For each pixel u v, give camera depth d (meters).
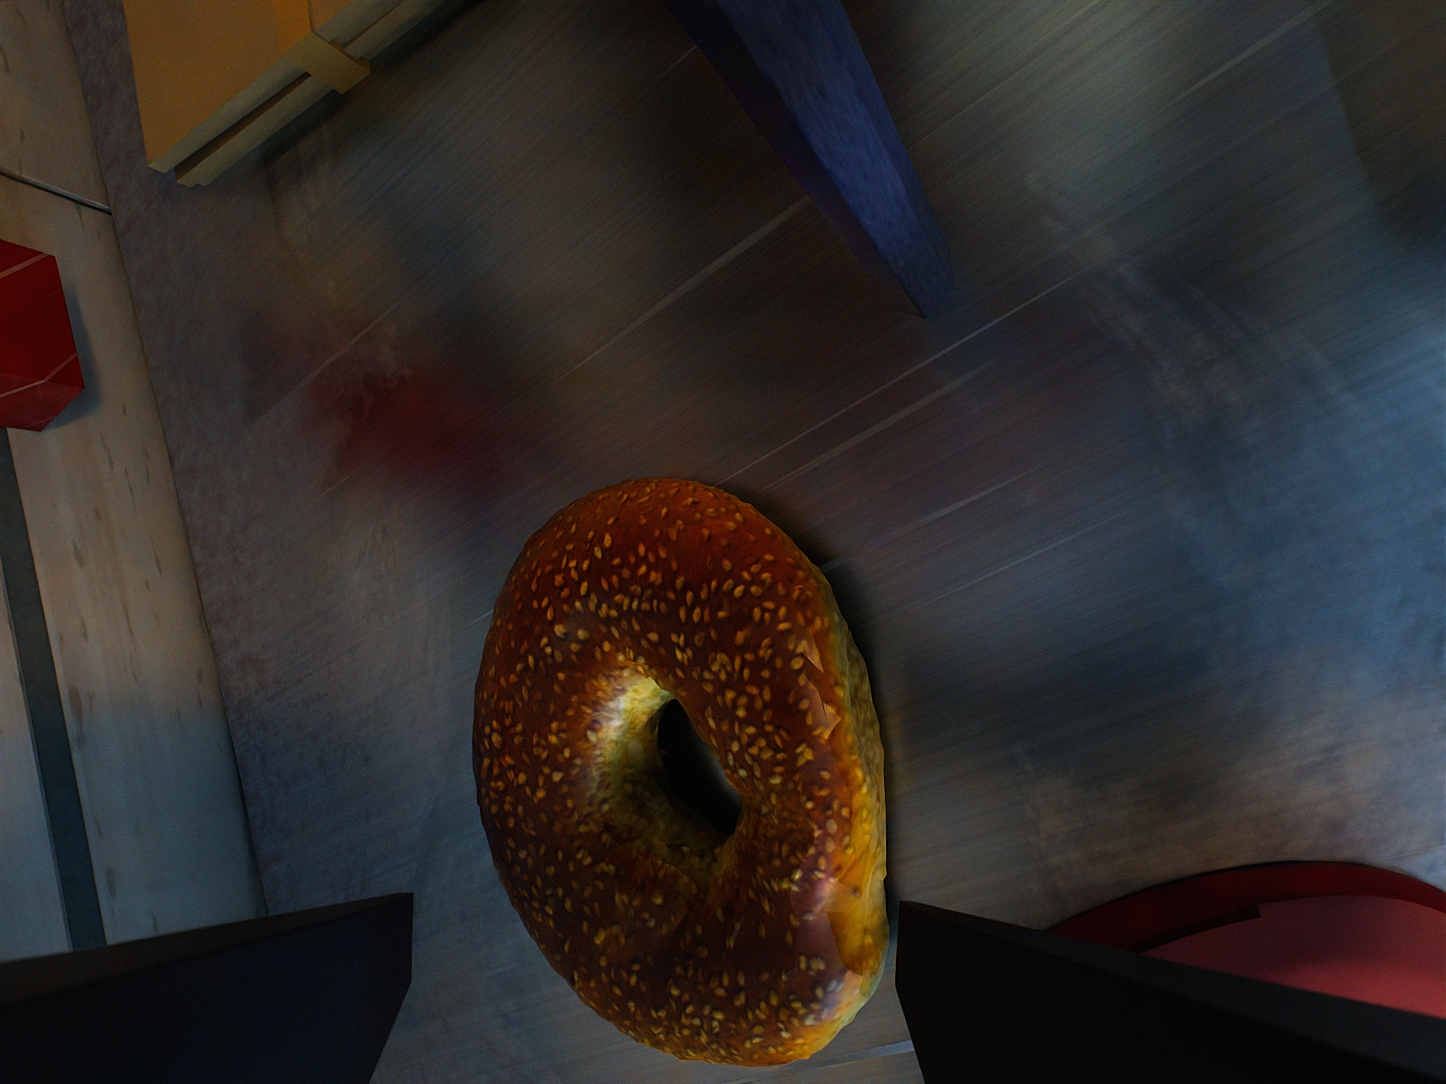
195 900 0.230
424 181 0.209
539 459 0.194
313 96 0.224
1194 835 0.134
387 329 0.216
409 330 0.212
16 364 0.211
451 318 0.206
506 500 0.198
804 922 0.142
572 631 0.153
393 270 0.214
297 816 0.233
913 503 0.154
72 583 0.229
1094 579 0.140
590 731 0.156
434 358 0.208
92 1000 0.051
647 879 0.153
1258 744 0.130
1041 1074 0.069
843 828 0.139
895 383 0.155
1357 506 0.124
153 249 0.260
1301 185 0.127
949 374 0.151
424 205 0.209
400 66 0.212
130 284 0.266
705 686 0.143
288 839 0.235
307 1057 0.074
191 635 0.252
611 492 0.158
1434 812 0.121
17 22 0.271
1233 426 0.131
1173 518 0.135
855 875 0.143
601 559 0.150
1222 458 0.132
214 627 0.249
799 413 0.164
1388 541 0.123
